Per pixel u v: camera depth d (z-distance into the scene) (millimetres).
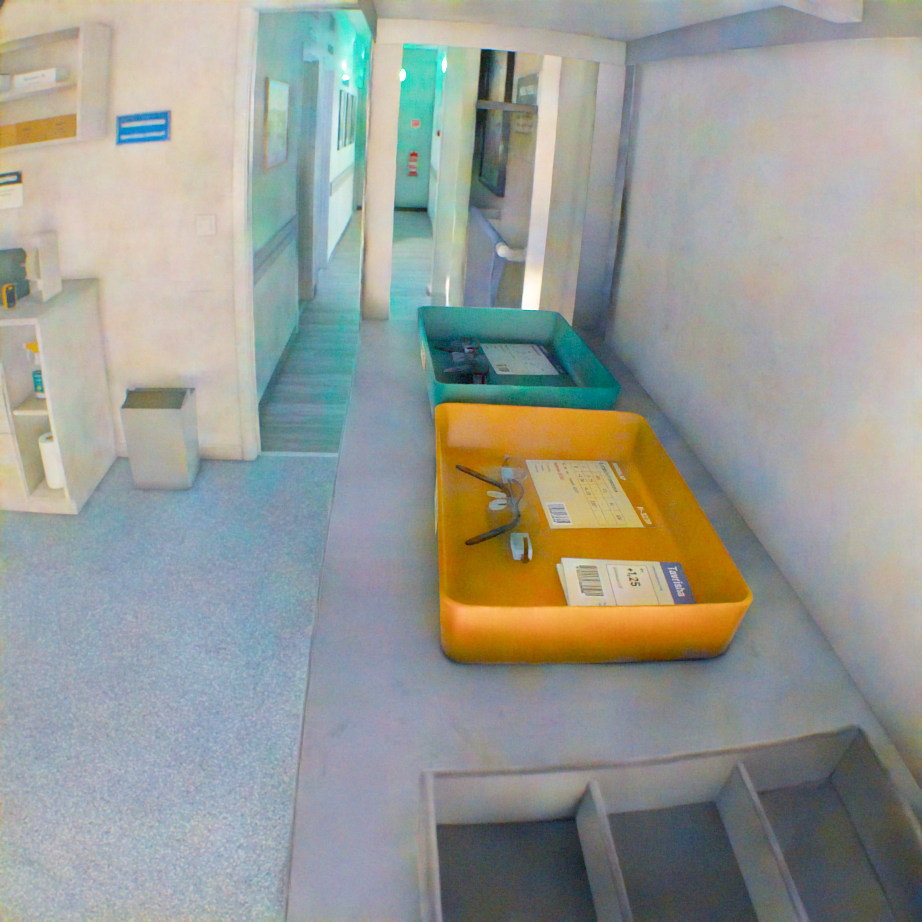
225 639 2161
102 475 2991
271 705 1931
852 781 263
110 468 3076
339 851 253
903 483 339
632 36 694
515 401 606
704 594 409
